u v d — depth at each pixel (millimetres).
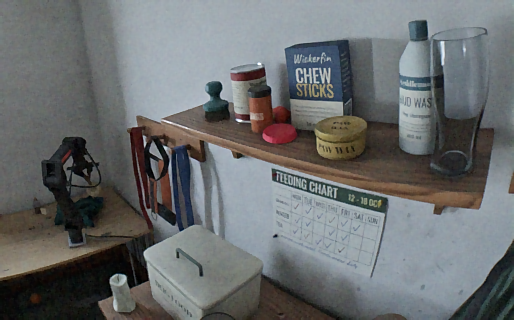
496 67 192
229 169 779
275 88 615
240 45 703
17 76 1668
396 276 291
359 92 429
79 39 1820
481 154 167
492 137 172
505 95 171
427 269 230
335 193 466
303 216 538
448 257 196
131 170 1449
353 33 434
